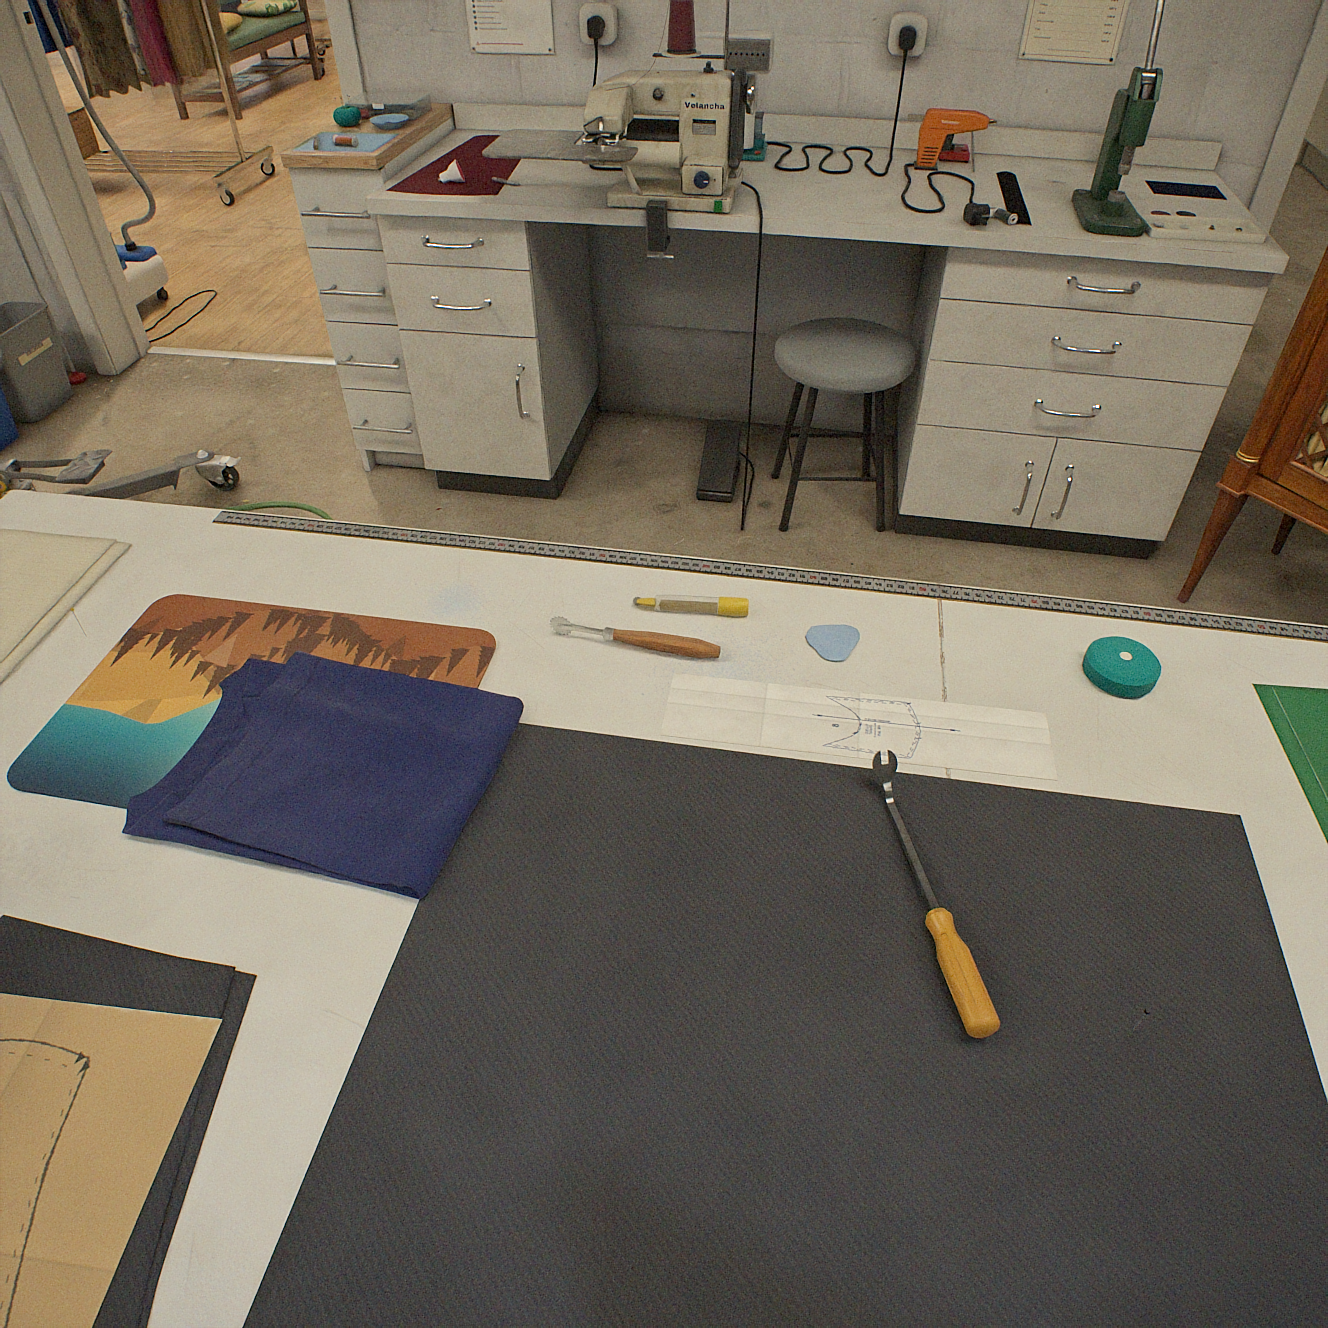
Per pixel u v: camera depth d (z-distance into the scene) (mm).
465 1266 469
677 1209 489
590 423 2848
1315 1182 491
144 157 4731
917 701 761
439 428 2441
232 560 905
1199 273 1865
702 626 831
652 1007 572
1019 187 2073
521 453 2450
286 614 840
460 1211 488
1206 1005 568
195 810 666
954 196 2023
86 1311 448
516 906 623
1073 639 817
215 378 3148
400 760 707
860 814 678
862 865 646
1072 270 1909
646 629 828
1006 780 702
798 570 887
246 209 4455
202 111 5960
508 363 2281
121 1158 502
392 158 2143
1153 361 2002
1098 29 2067
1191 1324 445
